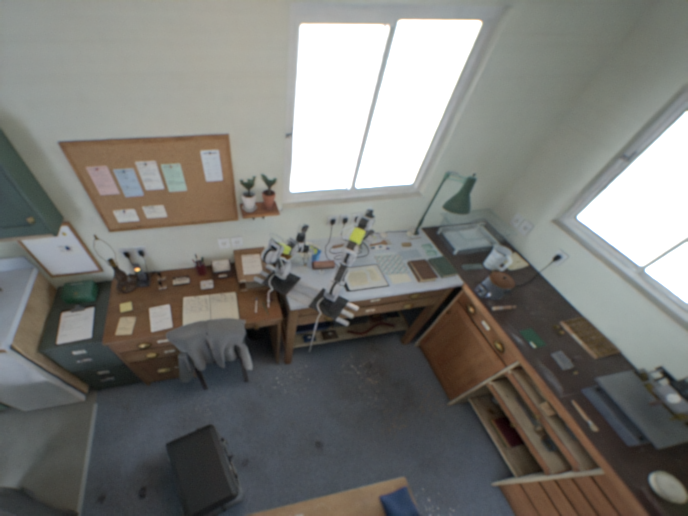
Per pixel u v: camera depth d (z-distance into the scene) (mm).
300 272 1943
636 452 1342
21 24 1027
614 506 1349
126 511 1878
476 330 1955
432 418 2309
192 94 1291
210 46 1173
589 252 1721
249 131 1463
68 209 1603
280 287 1809
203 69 1228
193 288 2014
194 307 1893
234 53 1206
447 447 2184
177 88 1263
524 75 1508
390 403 2368
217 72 1246
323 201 1924
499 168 1966
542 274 2018
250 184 1600
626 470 1295
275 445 2147
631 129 1480
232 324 1679
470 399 2263
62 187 1502
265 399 2348
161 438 2145
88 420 2201
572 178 1759
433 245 2161
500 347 1776
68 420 2195
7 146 1273
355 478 2039
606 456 1327
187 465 1608
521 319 1778
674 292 1484
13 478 1961
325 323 2559
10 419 2184
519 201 2092
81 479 1973
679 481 1277
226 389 2385
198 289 2010
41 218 1442
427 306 2259
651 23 1360
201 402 2314
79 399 2198
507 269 2037
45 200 1485
